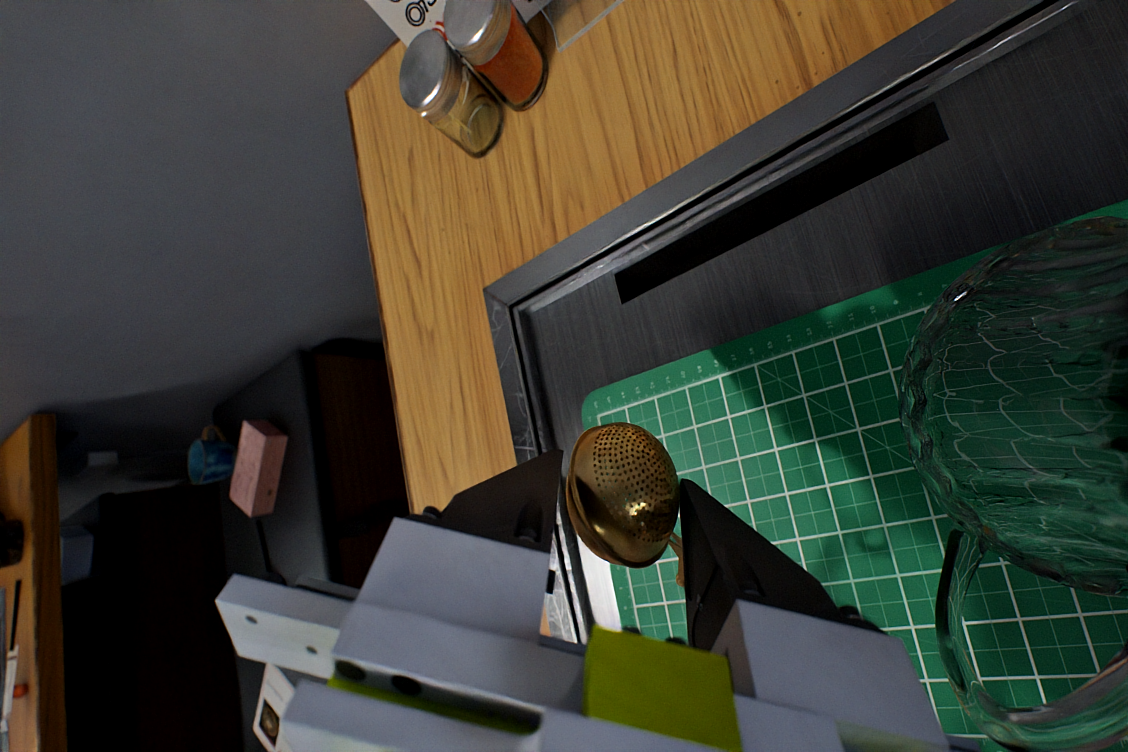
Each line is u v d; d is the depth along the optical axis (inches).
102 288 28.36
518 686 3.52
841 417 11.51
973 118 10.61
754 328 12.64
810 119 11.61
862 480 11.24
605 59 14.54
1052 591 9.60
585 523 6.11
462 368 16.77
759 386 12.43
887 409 11.07
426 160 18.07
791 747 3.49
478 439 16.29
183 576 62.33
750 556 5.27
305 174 25.10
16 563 37.84
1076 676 9.38
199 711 60.11
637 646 3.46
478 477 16.22
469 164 17.02
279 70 19.53
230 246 28.47
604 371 14.70
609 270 14.76
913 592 10.69
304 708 3.25
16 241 23.29
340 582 36.94
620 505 5.92
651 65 13.81
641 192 13.67
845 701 3.84
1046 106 10.03
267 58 18.93
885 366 11.12
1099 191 9.59
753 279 12.71
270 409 40.39
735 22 12.70
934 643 10.47
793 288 12.23
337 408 41.35
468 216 16.94
